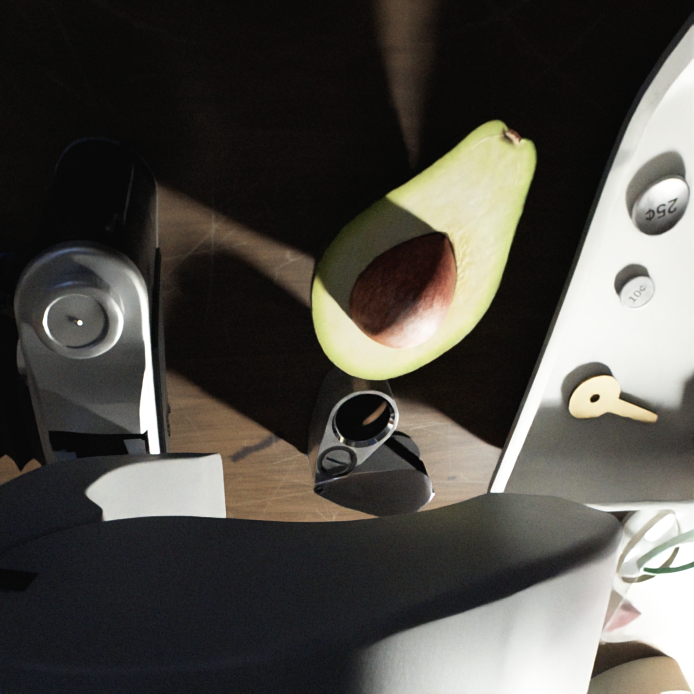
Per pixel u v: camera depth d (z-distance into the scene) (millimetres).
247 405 293
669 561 454
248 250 234
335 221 230
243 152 201
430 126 203
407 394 303
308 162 208
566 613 94
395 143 207
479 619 78
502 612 81
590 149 216
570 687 109
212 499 159
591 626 109
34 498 101
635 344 295
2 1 171
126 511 124
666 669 595
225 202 216
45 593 72
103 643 63
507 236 212
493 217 205
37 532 88
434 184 193
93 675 59
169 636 64
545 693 99
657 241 248
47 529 89
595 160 220
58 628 65
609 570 109
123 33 174
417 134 205
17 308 153
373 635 67
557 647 96
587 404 319
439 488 361
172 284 239
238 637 64
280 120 194
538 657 92
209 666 60
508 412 323
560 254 254
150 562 80
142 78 180
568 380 308
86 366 171
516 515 105
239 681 62
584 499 350
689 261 258
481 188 196
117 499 120
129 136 190
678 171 225
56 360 168
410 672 74
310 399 296
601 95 204
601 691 606
